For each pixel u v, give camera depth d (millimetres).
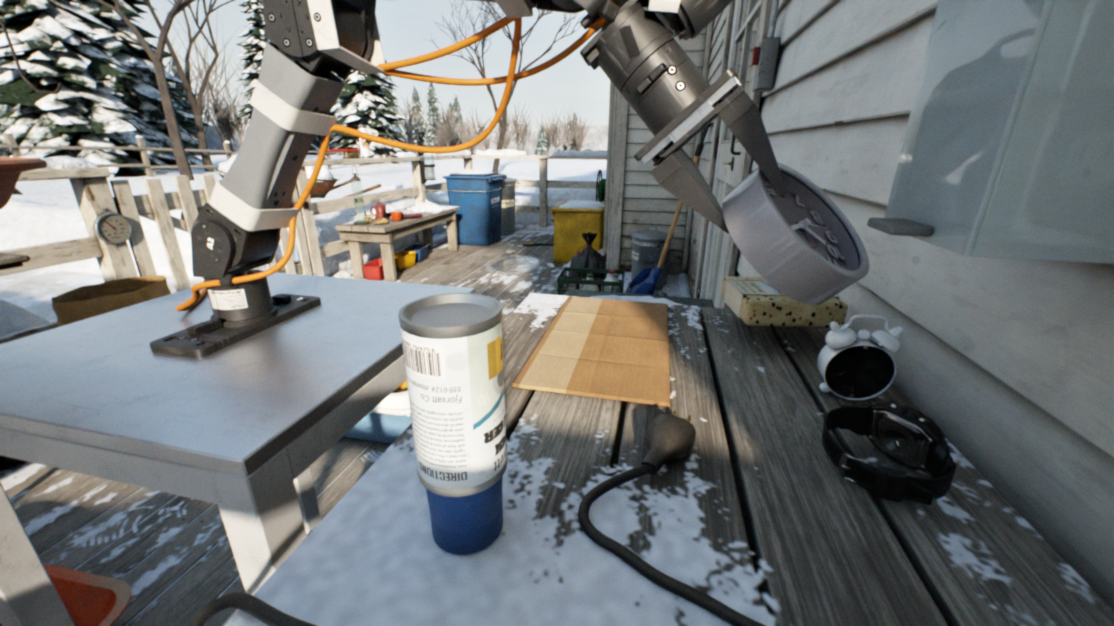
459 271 3812
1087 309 285
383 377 499
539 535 278
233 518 352
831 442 336
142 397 408
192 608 1020
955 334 399
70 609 961
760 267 371
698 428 386
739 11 1941
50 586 548
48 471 1445
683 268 3684
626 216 3690
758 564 270
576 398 431
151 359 481
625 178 3592
